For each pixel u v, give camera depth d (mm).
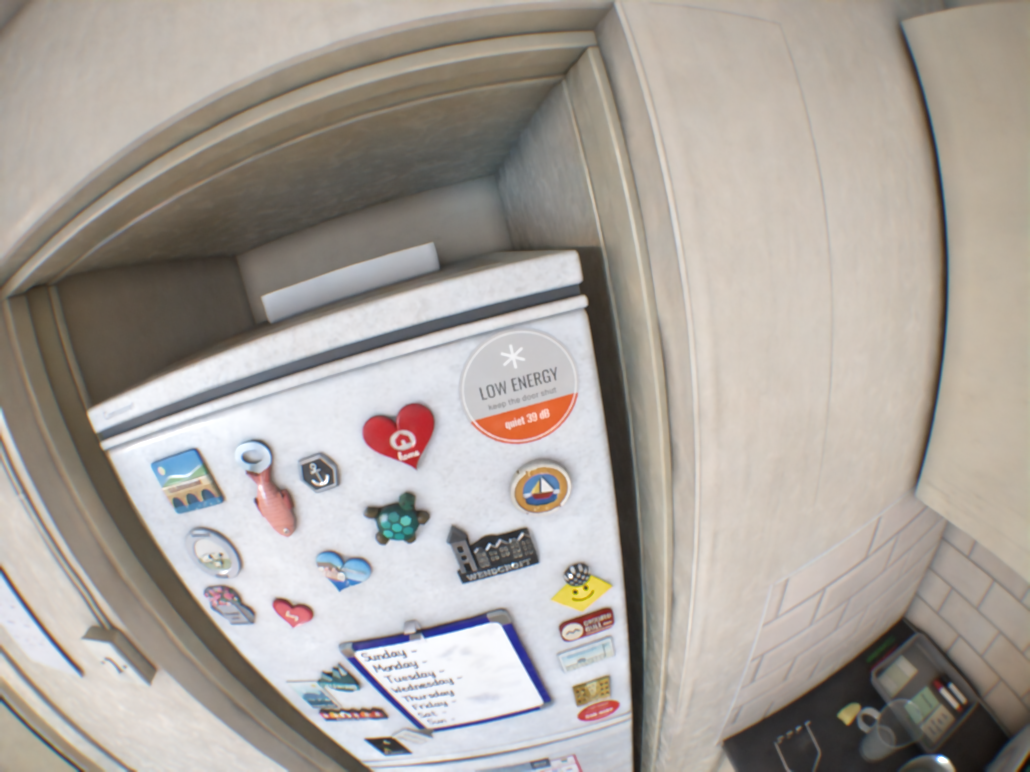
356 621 418
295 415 336
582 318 347
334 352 331
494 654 456
